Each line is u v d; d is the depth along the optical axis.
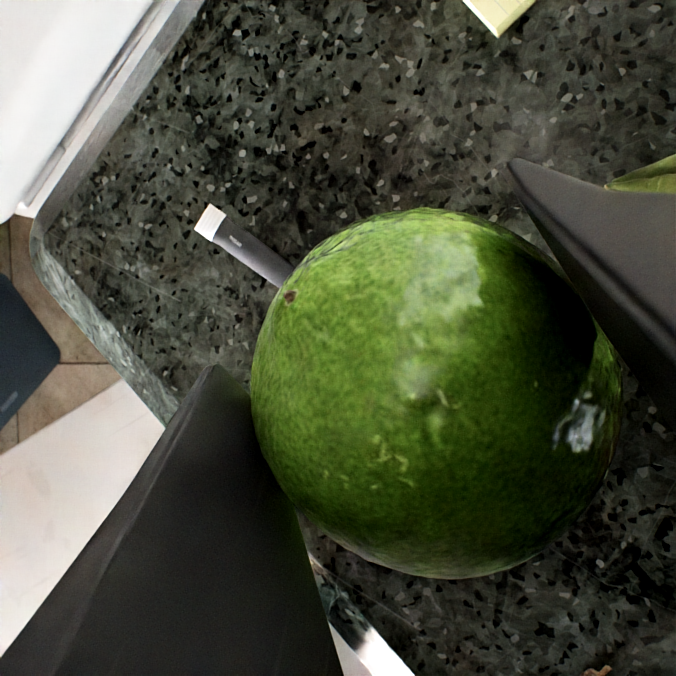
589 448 0.082
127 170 0.263
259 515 0.094
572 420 0.079
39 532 0.382
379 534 0.081
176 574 0.076
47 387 1.456
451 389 0.074
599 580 0.207
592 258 0.054
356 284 0.081
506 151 0.212
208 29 0.248
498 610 0.218
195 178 0.253
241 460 0.096
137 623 0.068
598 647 0.208
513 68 0.210
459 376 0.074
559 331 0.079
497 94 0.212
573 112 0.204
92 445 0.366
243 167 0.245
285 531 0.097
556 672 0.213
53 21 0.349
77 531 0.372
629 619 0.204
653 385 0.063
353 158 0.230
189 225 0.254
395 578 0.231
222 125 0.247
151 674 0.067
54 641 0.063
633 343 0.055
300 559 0.097
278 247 0.241
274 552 0.092
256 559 0.088
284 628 0.086
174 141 0.255
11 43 0.359
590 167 0.203
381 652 0.238
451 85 0.217
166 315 0.260
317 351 0.080
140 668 0.066
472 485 0.076
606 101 0.201
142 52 0.400
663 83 0.195
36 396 1.468
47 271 0.288
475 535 0.080
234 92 0.245
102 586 0.067
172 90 0.255
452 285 0.077
